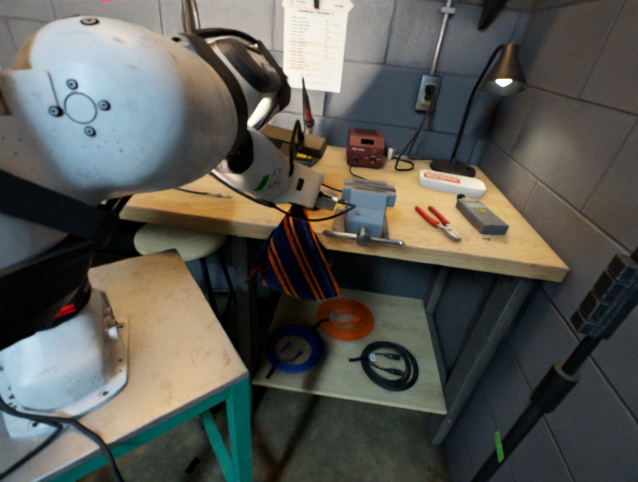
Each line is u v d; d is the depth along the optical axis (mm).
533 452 744
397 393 1170
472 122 1225
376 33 1107
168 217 743
